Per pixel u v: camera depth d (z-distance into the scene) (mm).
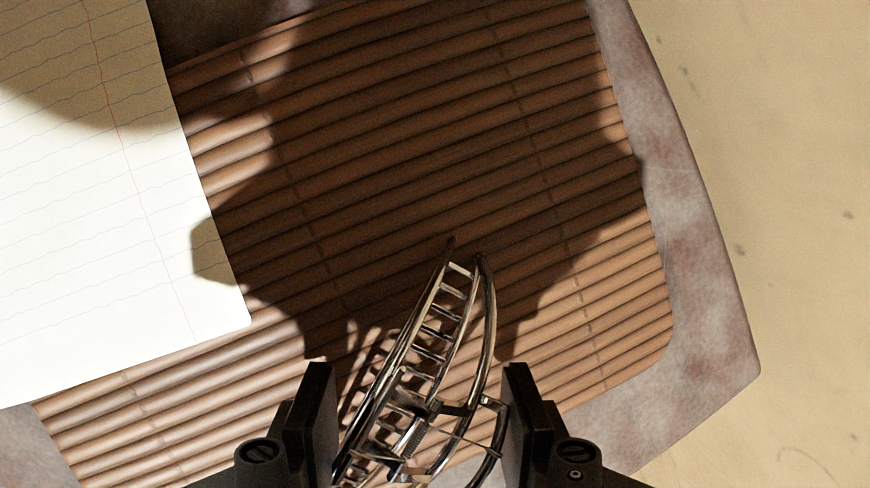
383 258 177
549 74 179
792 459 281
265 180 165
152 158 155
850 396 207
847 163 156
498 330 191
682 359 217
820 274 195
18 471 164
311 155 167
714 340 219
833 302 194
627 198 193
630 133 193
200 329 168
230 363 172
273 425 135
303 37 160
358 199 172
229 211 164
